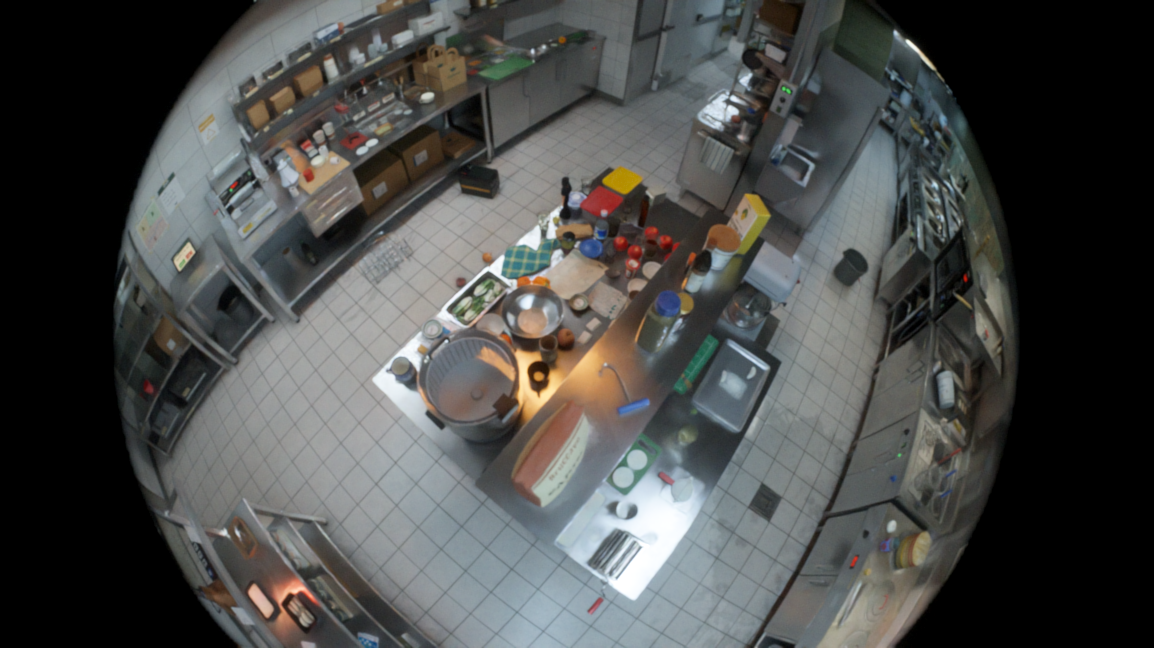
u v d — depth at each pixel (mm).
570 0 3504
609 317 1922
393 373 1647
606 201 2175
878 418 2253
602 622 1966
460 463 1570
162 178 1398
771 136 2419
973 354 1807
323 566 1563
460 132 3652
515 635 1905
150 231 1511
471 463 1573
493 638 1886
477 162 3739
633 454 1635
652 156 3893
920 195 3012
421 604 1954
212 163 1845
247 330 2584
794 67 1873
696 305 1297
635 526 1503
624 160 3829
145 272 1602
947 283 1962
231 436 2315
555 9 3652
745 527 2250
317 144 2573
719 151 2853
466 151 3494
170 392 2170
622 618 1979
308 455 2336
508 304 1872
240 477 2177
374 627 1440
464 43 3048
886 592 1265
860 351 2902
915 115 4427
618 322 1254
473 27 2970
